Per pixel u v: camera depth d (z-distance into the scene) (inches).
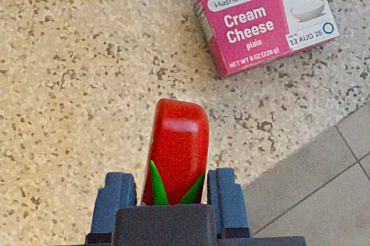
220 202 10.21
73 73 20.94
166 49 21.52
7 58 20.65
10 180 20.27
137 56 21.34
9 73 20.61
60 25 21.04
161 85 21.37
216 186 10.61
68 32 21.05
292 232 58.63
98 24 21.24
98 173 20.73
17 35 20.78
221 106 21.62
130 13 21.45
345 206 59.71
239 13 20.84
